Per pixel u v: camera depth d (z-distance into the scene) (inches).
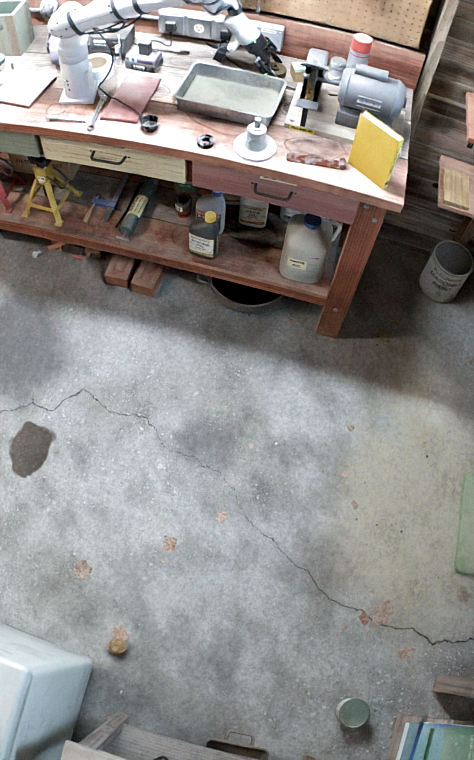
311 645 75.20
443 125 80.47
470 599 78.21
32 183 92.54
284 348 93.88
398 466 86.56
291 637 75.61
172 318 95.20
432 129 82.01
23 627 73.98
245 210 86.75
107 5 52.56
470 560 79.60
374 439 88.21
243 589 78.23
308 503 83.74
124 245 87.61
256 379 91.44
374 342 95.14
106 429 86.94
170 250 87.51
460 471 86.55
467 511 82.74
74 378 90.08
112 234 88.40
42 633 73.87
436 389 92.17
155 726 69.42
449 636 75.87
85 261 99.18
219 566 79.44
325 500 84.01
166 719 69.95
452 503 84.38
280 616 76.82
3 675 41.83
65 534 80.07
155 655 73.73
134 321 94.67
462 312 98.62
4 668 42.09
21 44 70.36
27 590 76.27
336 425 88.89
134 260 96.66
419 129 82.68
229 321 95.43
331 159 63.87
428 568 80.16
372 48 67.76
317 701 71.80
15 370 90.15
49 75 68.67
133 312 95.36
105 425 87.19
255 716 70.68
